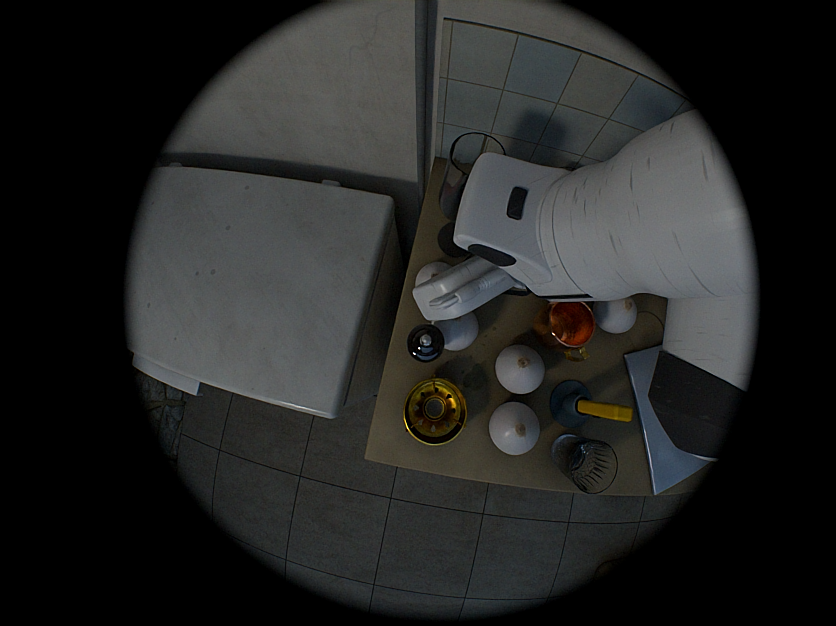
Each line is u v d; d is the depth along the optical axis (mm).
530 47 372
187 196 636
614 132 477
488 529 1220
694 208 88
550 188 173
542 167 177
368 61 447
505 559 1185
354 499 1220
